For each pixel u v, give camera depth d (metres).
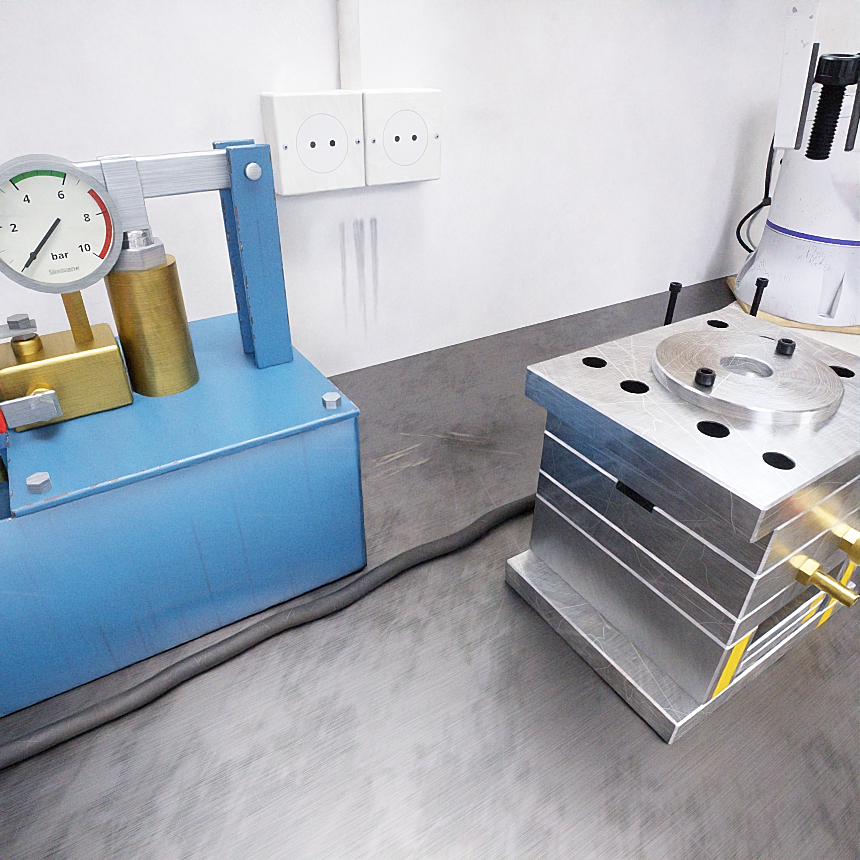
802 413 0.293
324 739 0.334
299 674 0.369
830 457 0.273
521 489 0.528
